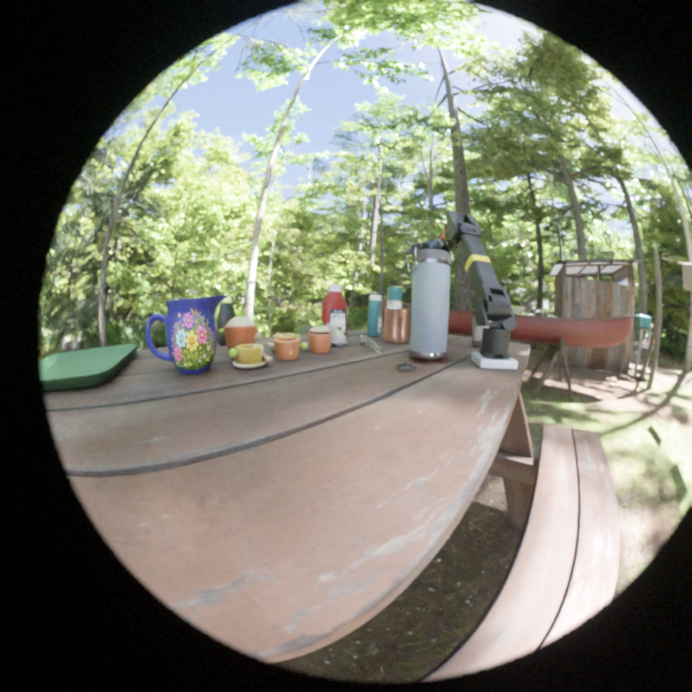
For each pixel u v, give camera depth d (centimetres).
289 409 20.6
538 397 196.8
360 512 9.1
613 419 117.2
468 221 58.7
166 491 5.7
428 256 40.9
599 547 11.0
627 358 235.3
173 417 13.5
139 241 148.9
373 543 7.0
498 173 553.7
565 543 17.9
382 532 7.8
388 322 66.5
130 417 9.9
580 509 25.0
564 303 319.1
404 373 35.9
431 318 42.3
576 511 25.0
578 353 307.6
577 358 309.2
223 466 10.3
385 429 18.4
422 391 28.0
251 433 15.1
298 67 155.8
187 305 23.2
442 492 10.6
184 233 198.6
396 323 65.5
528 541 23.0
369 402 24.9
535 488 38.6
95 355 17.3
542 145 259.0
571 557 13.5
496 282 43.9
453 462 13.6
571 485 34.2
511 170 499.5
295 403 22.1
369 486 11.2
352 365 39.6
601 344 171.1
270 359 34.6
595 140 479.6
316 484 10.9
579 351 306.1
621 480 50.8
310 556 5.8
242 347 34.0
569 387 175.1
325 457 13.8
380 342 68.0
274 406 20.7
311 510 8.8
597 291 271.8
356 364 40.5
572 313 310.7
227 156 665.0
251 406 19.8
